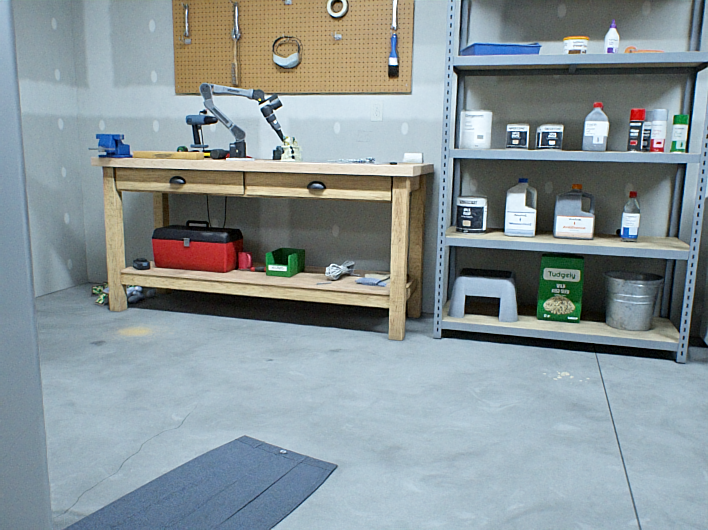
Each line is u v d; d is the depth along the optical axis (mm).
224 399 2446
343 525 1649
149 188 3489
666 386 2670
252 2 3736
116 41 4052
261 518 1660
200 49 3878
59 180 4105
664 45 3204
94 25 4076
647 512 1736
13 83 94
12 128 94
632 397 2544
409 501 1767
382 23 3549
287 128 3834
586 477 1915
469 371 2804
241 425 2223
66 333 3242
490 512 1721
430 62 3536
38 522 105
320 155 3805
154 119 4072
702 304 3361
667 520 1700
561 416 2350
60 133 4085
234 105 3903
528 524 1670
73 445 2054
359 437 2149
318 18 3644
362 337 3272
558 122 3405
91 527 1610
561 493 1823
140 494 1761
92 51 4112
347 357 2958
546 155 2970
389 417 2312
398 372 2775
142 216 4219
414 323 3550
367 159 3516
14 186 95
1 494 97
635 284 3058
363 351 3049
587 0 3266
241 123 3911
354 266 3866
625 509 1748
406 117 3625
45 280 4047
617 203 3392
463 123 3189
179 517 1661
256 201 3972
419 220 3569
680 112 3236
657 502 1786
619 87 3294
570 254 3504
